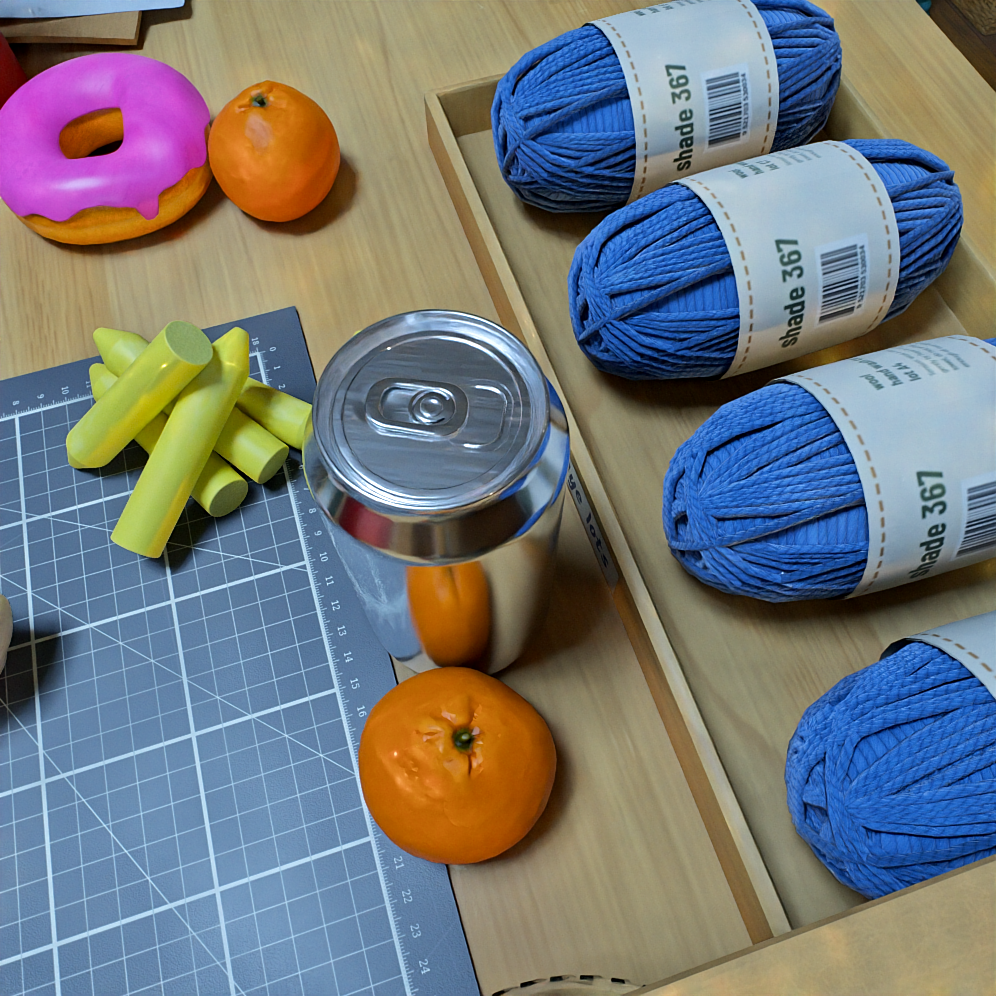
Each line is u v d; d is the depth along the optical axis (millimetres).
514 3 463
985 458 246
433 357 201
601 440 333
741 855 242
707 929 259
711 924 259
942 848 210
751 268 284
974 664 222
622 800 276
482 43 449
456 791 230
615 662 297
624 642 300
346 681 293
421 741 234
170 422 297
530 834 272
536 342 323
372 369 200
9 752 283
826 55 344
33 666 297
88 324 368
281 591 308
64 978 253
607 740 285
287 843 269
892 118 418
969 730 212
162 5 452
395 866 266
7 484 330
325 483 193
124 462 333
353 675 294
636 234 293
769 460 251
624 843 270
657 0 463
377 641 299
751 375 346
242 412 321
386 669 294
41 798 277
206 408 296
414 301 371
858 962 95
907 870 214
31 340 364
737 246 283
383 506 182
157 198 367
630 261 290
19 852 269
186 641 300
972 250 340
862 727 221
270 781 278
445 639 243
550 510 200
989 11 1599
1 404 347
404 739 238
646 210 297
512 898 263
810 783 233
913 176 305
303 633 301
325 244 386
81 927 259
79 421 315
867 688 230
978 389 252
